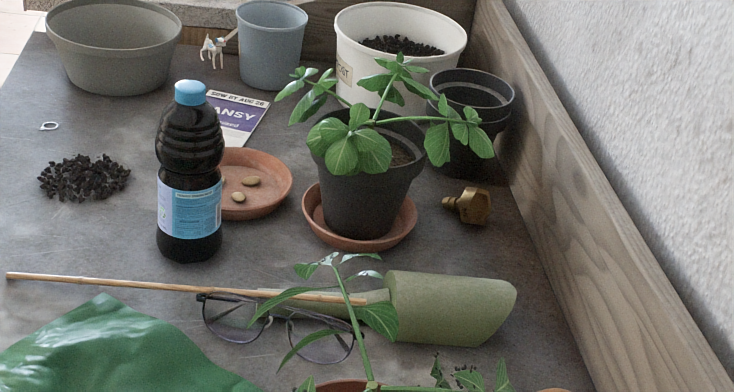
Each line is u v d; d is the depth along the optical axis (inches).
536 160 33.35
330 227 32.00
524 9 40.81
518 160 35.50
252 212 31.77
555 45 36.42
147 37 41.81
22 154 34.07
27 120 36.20
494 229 33.81
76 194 32.31
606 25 31.31
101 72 37.70
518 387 26.78
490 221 34.25
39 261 28.95
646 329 23.99
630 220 26.50
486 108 33.90
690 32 25.46
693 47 25.25
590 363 27.54
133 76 38.19
